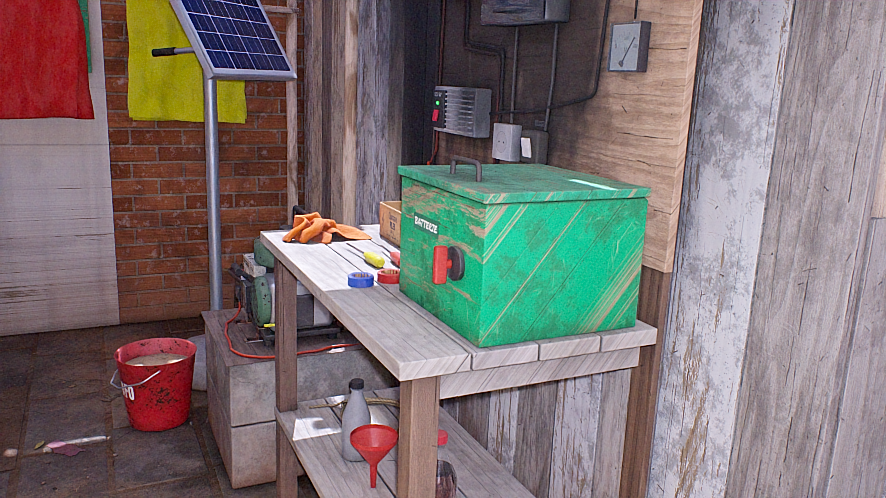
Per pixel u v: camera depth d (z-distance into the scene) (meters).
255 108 3.583
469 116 1.824
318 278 1.542
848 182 1.058
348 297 1.419
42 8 2.964
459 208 1.208
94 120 3.290
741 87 1.221
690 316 1.358
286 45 3.483
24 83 2.986
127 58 3.293
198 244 3.607
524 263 1.180
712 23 1.268
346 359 2.252
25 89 2.990
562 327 1.242
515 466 1.976
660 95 1.286
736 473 1.280
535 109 1.632
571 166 1.536
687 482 1.391
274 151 3.669
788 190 1.150
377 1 2.680
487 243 1.141
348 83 2.738
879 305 1.100
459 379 1.192
